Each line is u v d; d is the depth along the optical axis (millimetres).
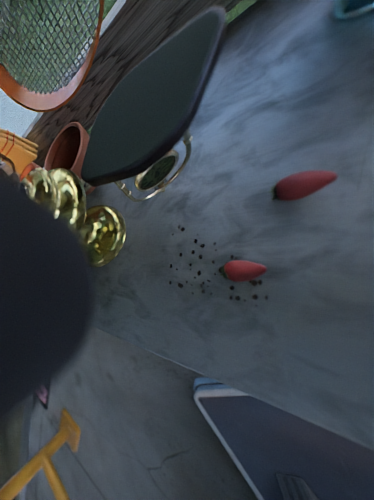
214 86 189
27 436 1970
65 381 1496
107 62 236
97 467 1170
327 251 128
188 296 196
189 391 788
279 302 144
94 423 1214
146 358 952
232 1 176
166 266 217
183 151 209
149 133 114
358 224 119
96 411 1206
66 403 1468
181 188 209
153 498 880
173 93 103
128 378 1030
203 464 733
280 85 151
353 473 389
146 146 115
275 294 146
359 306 117
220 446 695
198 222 193
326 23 135
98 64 239
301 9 145
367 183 118
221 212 178
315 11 139
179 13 187
